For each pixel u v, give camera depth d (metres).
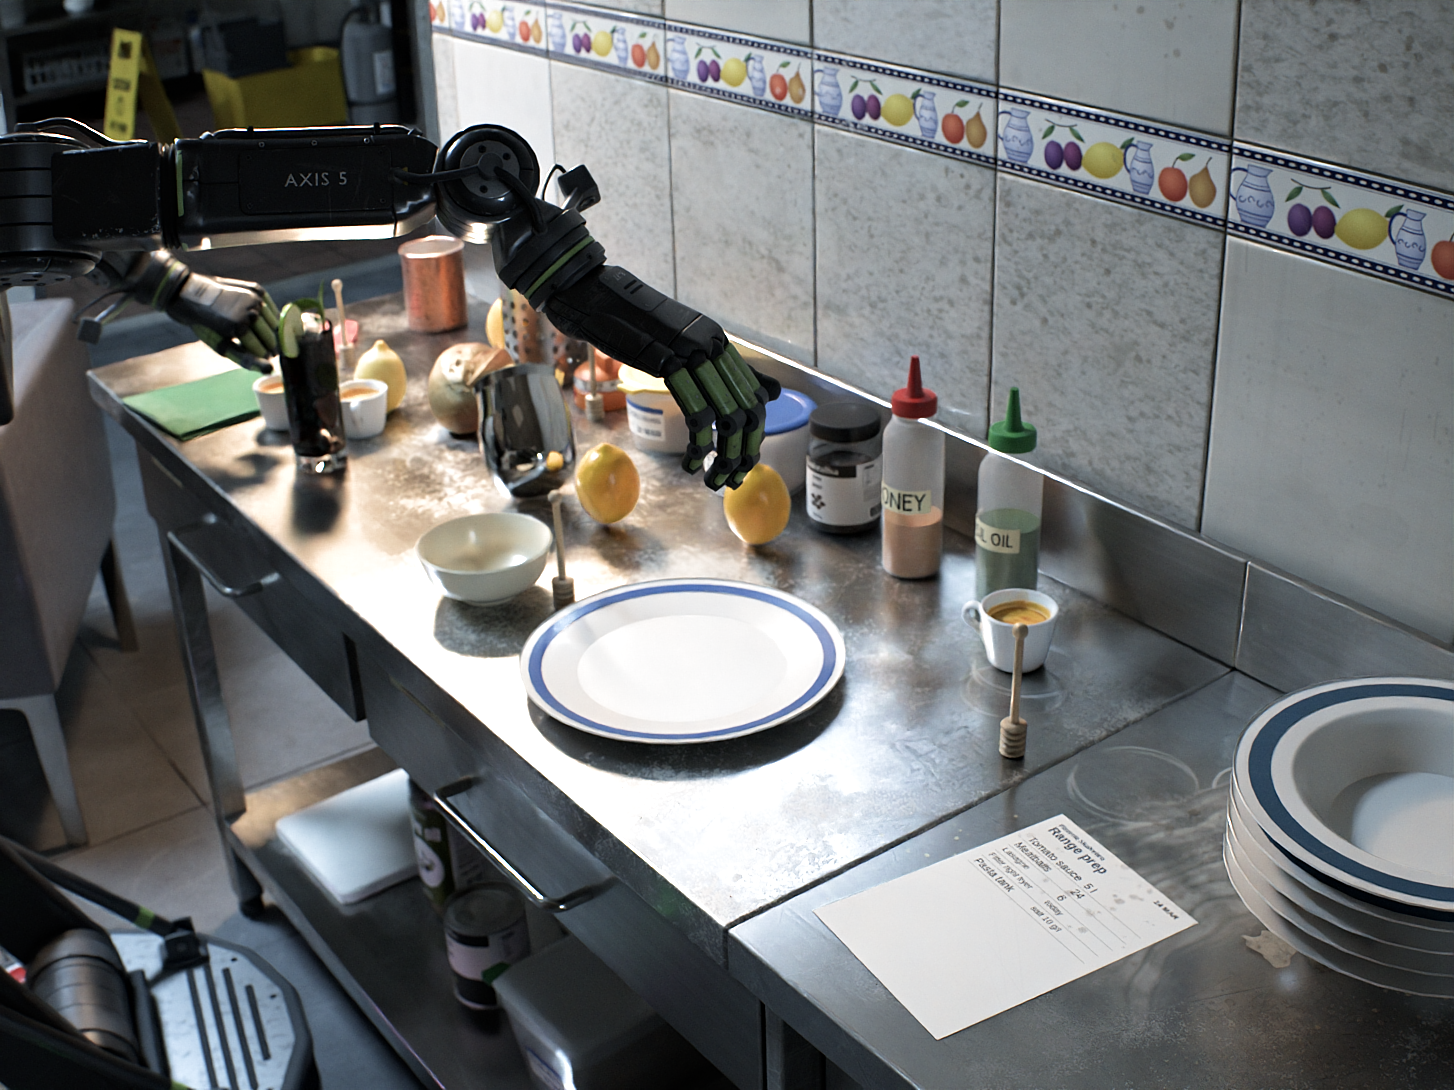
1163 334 1.388
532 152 1.063
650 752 1.310
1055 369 1.503
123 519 3.813
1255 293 1.297
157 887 2.582
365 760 2.557
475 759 1.471
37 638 2.493
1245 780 1.064
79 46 7.847
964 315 1.580
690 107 1.838
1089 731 1.317
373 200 1.039
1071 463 1.522
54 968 1.856
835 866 1.175
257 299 1.839
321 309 1.771
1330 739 1.117
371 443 1.879
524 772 1.313
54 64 7.804
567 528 1.670
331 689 1.747
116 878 2.603
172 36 8.330
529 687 1.370
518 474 1.670
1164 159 1.331
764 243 1.801
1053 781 1.258
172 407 1.979
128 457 4.142
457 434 1.894
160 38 8.292
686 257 1.929
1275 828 1.017
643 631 1.468
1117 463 1.474
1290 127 1.223
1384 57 1.139
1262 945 1.075
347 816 2.391
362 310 2.304
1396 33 1.125
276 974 2.025
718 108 1.797
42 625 2.494
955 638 1.455
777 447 1.740
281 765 2.891
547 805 1.296
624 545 1.633
